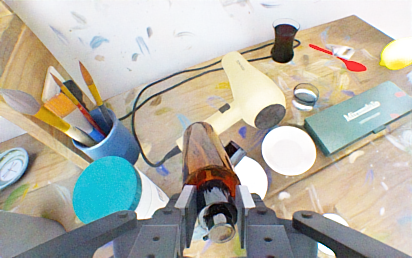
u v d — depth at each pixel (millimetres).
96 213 207
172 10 418
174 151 367
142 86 498
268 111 337
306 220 77
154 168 375
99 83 483
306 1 515
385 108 354
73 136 290
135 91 492
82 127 257
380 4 620
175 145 396
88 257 63
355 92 412
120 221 79
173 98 464
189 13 437
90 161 370
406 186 297
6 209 360
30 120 250
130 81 514
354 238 62
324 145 334
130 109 462
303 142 354
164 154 389
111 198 215
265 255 51
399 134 347
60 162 407
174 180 358
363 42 497
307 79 448
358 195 302
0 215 239
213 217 108
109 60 449
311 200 310
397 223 271
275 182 334
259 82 348
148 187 251
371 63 452
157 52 482
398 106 352
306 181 328
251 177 339
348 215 288
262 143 376
